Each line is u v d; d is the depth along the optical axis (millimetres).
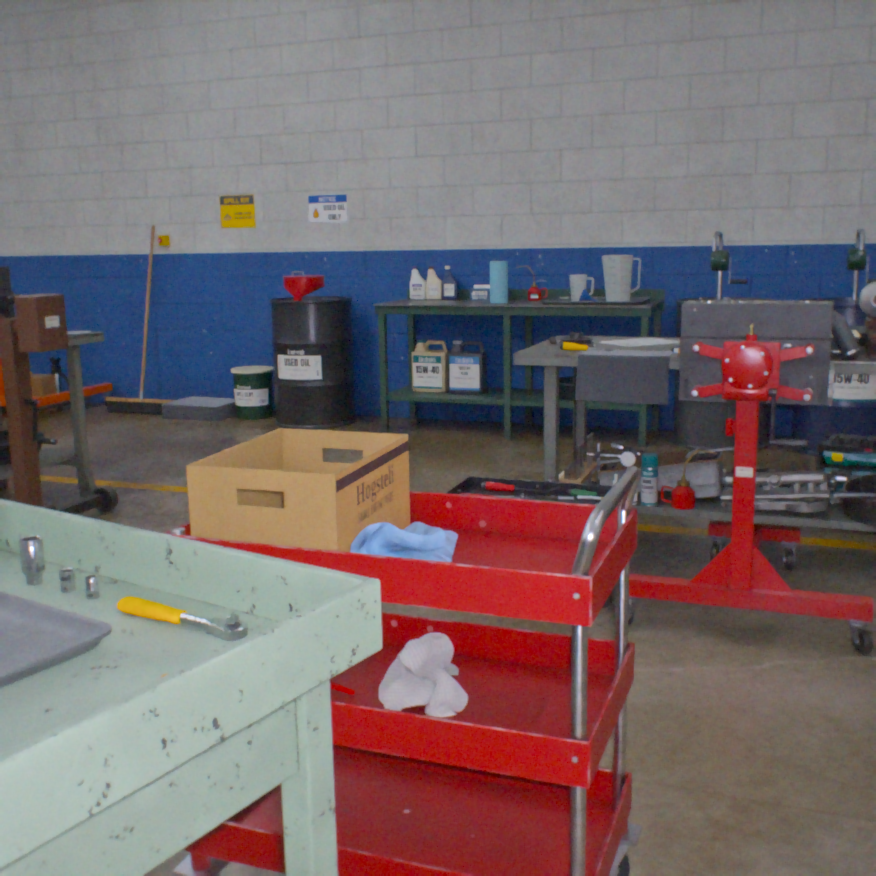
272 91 7177
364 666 1988
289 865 1144
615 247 6529
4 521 1485
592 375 3730
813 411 5769
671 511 3847
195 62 7350
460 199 6835
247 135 7310
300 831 1124
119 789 831
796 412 5921
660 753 2508
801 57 5942
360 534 1718
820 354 3165
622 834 1880
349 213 7141
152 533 1309
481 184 6765
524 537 1922
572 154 6516
